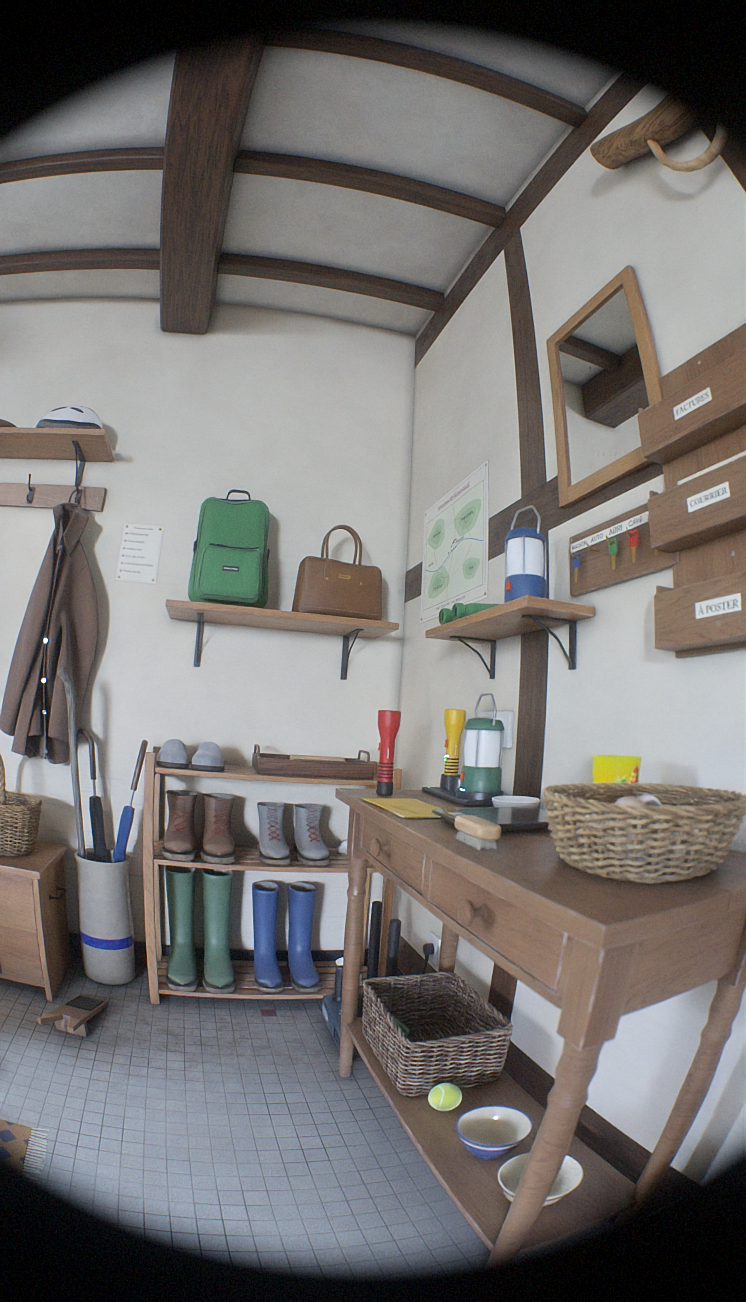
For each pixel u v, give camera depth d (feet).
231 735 6.471
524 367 4.521
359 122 3.705
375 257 5.972
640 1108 2.128
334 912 6.574
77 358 6.280
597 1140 2.312
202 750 5.609
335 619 6.054
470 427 5.614
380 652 7.049
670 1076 2.040
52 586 5.554
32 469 6.037
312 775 5.786
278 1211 2.103
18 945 4.336
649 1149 1.893
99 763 6.009
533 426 4.370
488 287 5.266
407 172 4.438
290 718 6.677
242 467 6.792
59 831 5.774
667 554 2.809
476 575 5.263
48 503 6.018
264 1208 2.116
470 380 5.667
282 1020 5.038
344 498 7.113
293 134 3.866
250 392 6.906
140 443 6.459
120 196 4.477
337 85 3.170
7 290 5.735
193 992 5.061
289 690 6.705
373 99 3.366
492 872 2.026
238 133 3.539
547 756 3.881
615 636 3.290
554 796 2.139
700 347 2.485
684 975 1.607
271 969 5.560
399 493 7.323
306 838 5.909
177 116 2.978
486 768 3.921
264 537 6.293
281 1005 5.392
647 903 1.528
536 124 3.448
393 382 7.478
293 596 6.823
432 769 5.840
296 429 7.028
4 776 5.354
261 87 3.137
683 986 1.605
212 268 5.427
